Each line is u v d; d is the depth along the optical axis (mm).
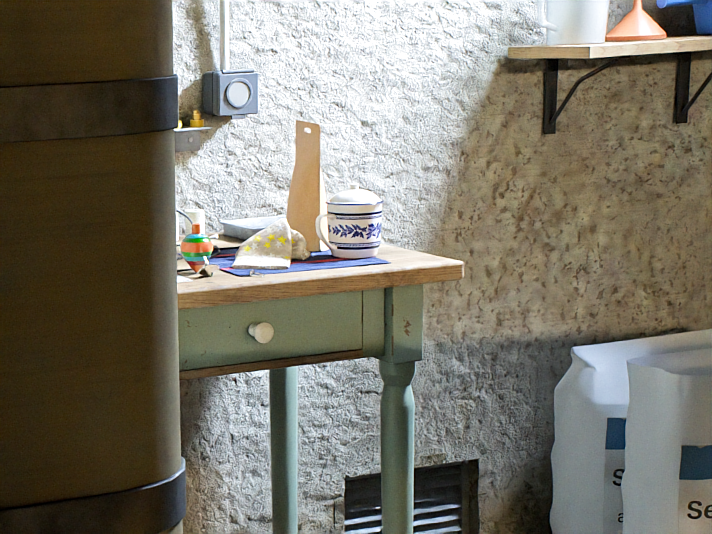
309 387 2817
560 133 2920
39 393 1241
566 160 2935
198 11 2628
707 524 2641
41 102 1197
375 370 2859
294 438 2714
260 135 2700
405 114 2799
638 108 2972
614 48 2654
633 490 2716
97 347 1252
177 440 1328
